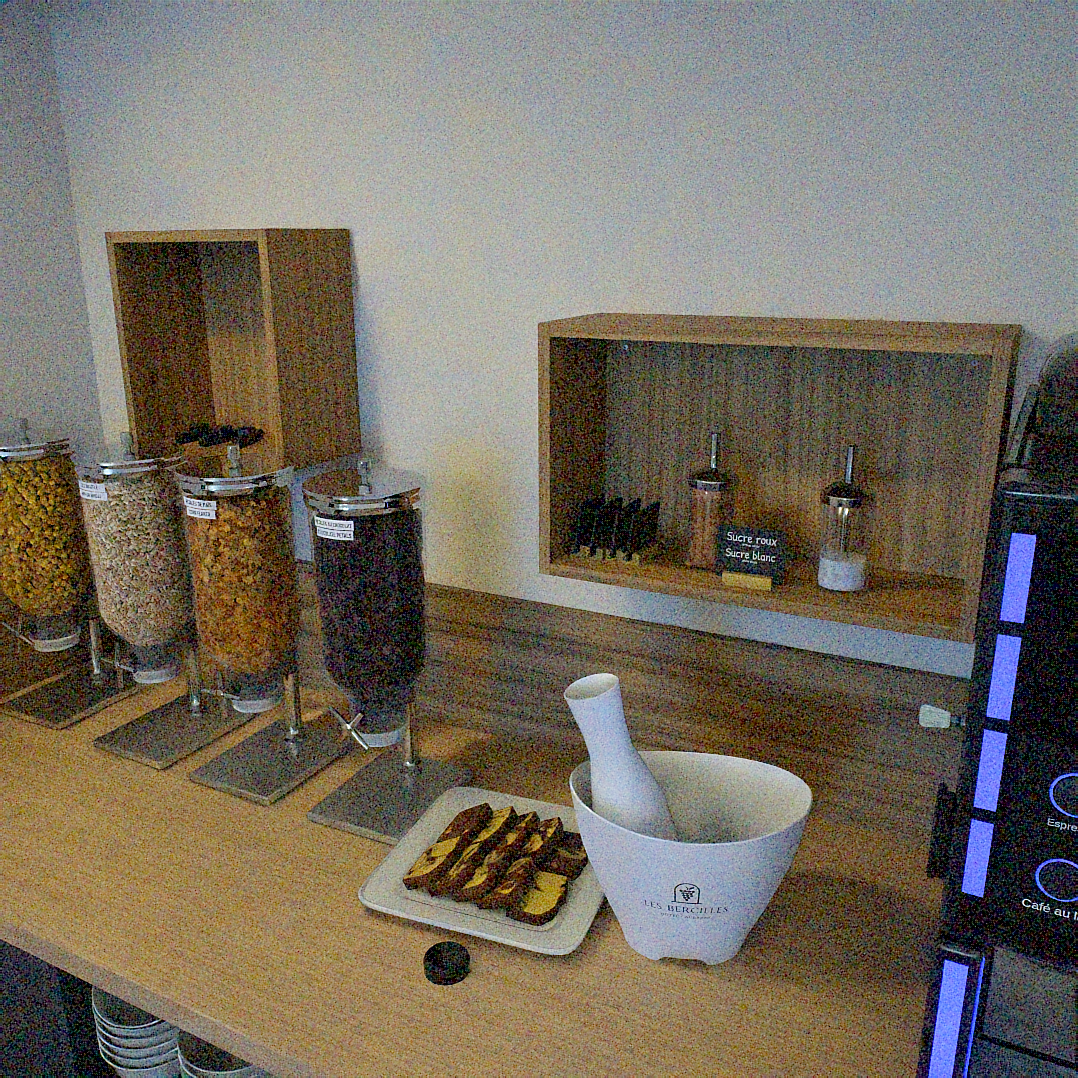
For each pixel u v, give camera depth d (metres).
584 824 1.165
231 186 1.743
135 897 1.333
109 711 1.865
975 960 0.821
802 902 1.310
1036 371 1.221
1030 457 0.793
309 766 1.628
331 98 1.599
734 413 1.404
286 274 1.531
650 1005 1.136
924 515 1.317
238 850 1.435
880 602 1.233
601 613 1.605
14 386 1.883
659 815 1.171
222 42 1.672
